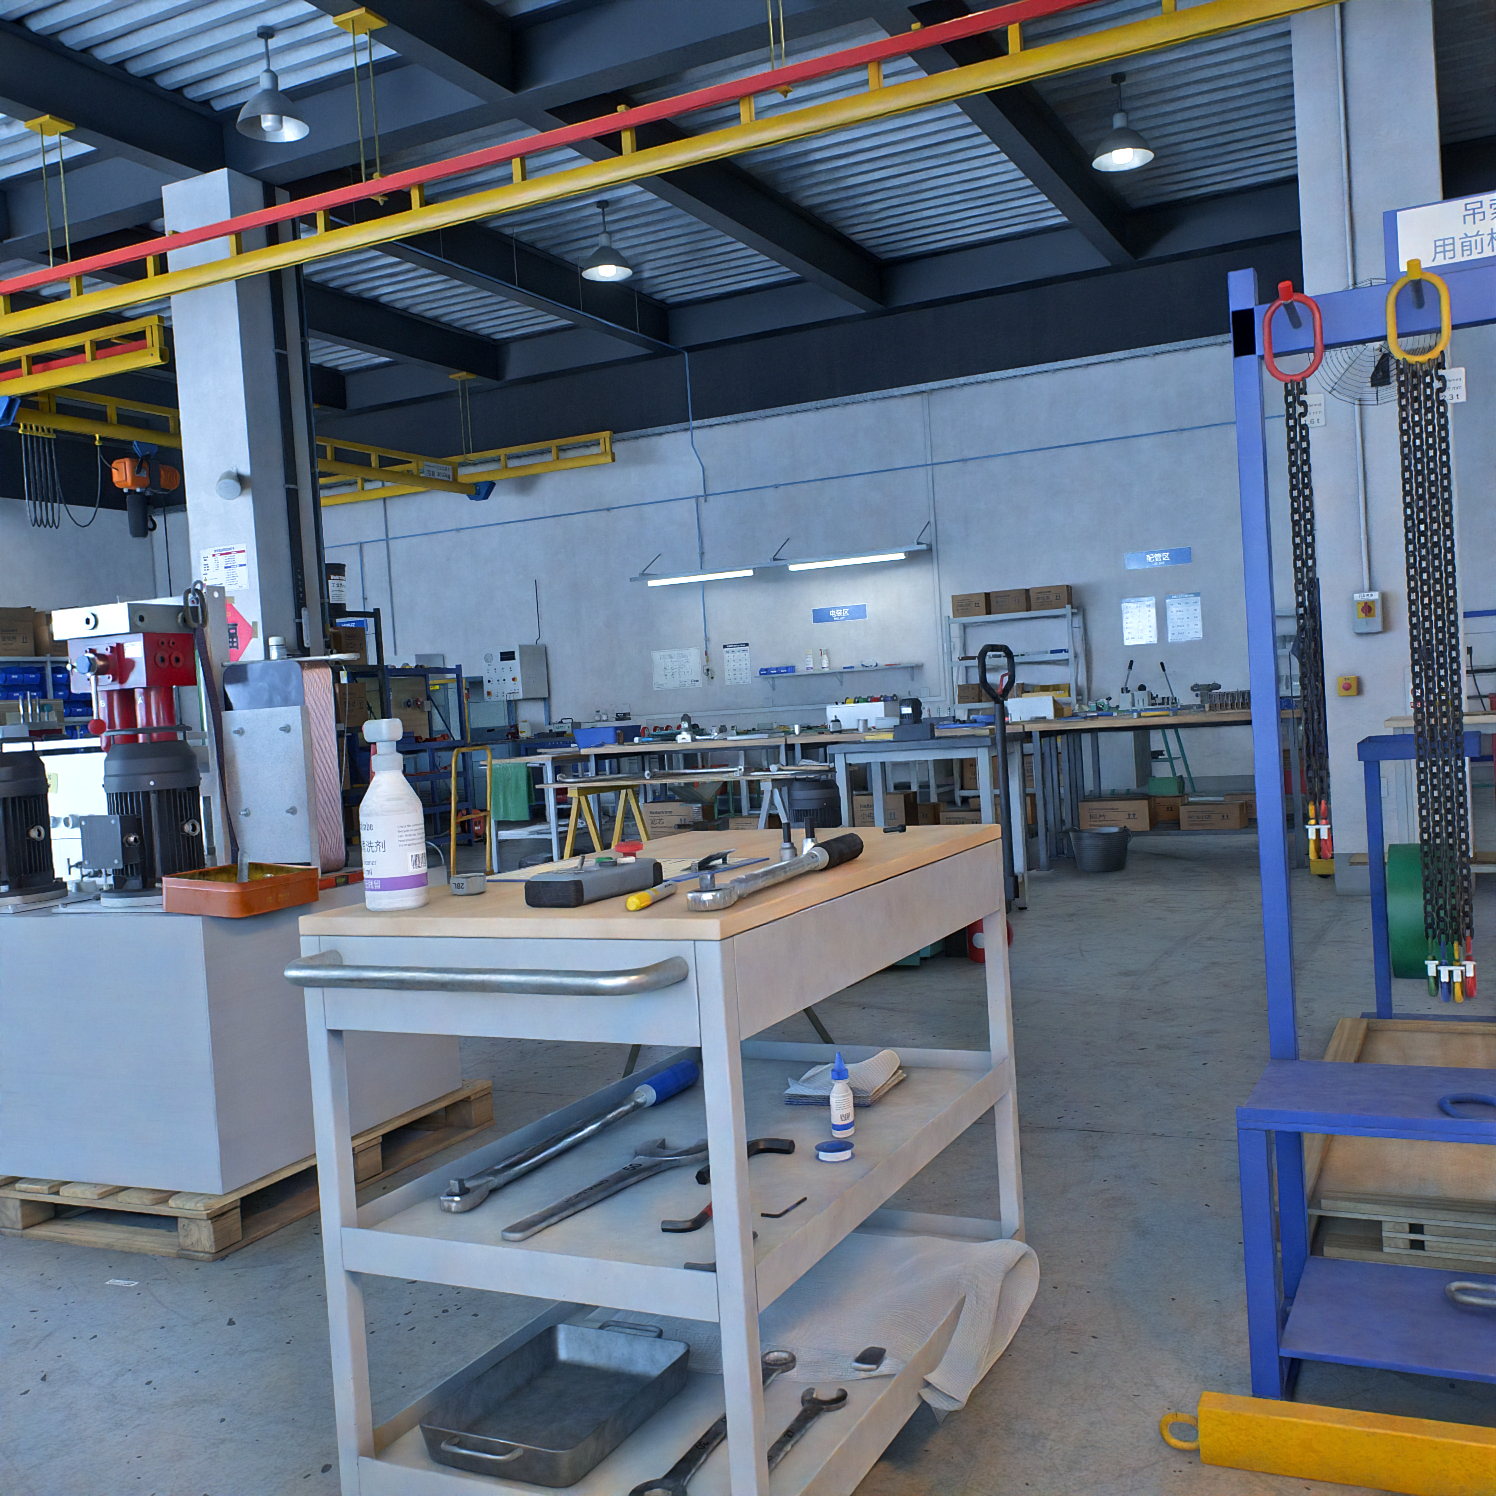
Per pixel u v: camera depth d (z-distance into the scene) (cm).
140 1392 245.8
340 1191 172.7
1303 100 681.4
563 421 1623.6
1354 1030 375.6
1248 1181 210.5
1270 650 239.3
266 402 990.4
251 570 978.9
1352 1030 375.7
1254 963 546.3
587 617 1624.7
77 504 1807.7
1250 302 237.6
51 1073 327.3
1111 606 1373.9
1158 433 1340.5
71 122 883.9
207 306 982.3
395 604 1739.7
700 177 1112.3
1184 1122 356.8
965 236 1377.6
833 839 187.7
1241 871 802.8
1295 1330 215.2
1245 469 239.4
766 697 1534.9
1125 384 1356.7
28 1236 326.8
